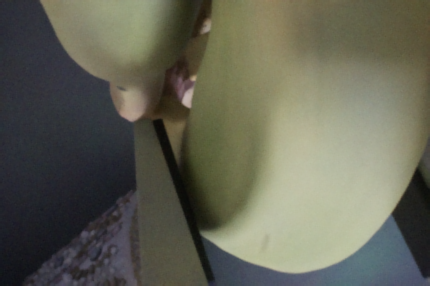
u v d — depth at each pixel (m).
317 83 0.121
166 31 0.148
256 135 0.133
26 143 0.458
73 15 0.143
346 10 0.113
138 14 0.144
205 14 0.202
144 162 0.154
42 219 0.466
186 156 0.159
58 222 0.466
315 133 0.127
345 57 0.118
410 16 0.116
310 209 0.139
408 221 0.158
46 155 0.459
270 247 0.148
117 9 0.142
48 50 0.448
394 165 0.134
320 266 0.156
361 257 0.464
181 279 0.136
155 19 0.145
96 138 0.456
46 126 0.456
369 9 0.114
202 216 0.153
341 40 0.116
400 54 0.119
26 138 0.458
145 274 0.137
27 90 0.452
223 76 0.138
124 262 0.374
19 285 0.438
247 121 0.134
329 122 0.126
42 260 0.471
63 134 0.456
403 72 0.121
